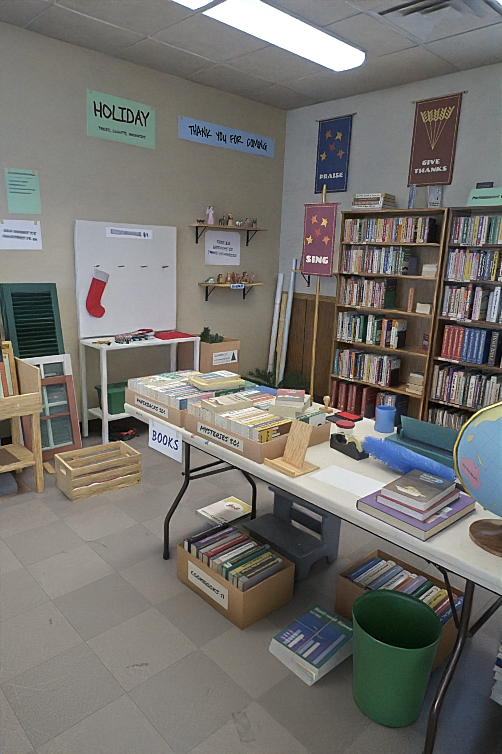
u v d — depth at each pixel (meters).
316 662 1.768
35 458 3.001
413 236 3.781
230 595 2.032
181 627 2.015
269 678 1.790
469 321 3.546
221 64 3.684
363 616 1.772
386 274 3.967
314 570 2.411
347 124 4.360
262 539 2.452
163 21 3.021
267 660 1.869
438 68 3.597
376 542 2.668
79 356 3.850
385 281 4.001
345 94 4.258
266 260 5.045
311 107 4.626
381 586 2.068
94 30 3.186
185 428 2.055
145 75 3.814
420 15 2.828
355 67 3.379
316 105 4.584
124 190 3.882
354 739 1.577
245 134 4.558
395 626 1.797
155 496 3.069
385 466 1.781
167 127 4.022
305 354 5.077
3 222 3.350
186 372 2.545
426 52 3.327
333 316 4.762
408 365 4.258
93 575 2.311
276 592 2.117
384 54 3.402
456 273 3.587
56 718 1.608
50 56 3.345
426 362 3.820
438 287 3.689
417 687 1.581
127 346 3.693
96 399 4.074
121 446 3.370
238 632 2.000
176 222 4.252
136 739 1.549
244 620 2.007
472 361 3.588
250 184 4.713
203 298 4.605
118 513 2.857
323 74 3.809
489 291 3.554
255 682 1.771
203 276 4.555
